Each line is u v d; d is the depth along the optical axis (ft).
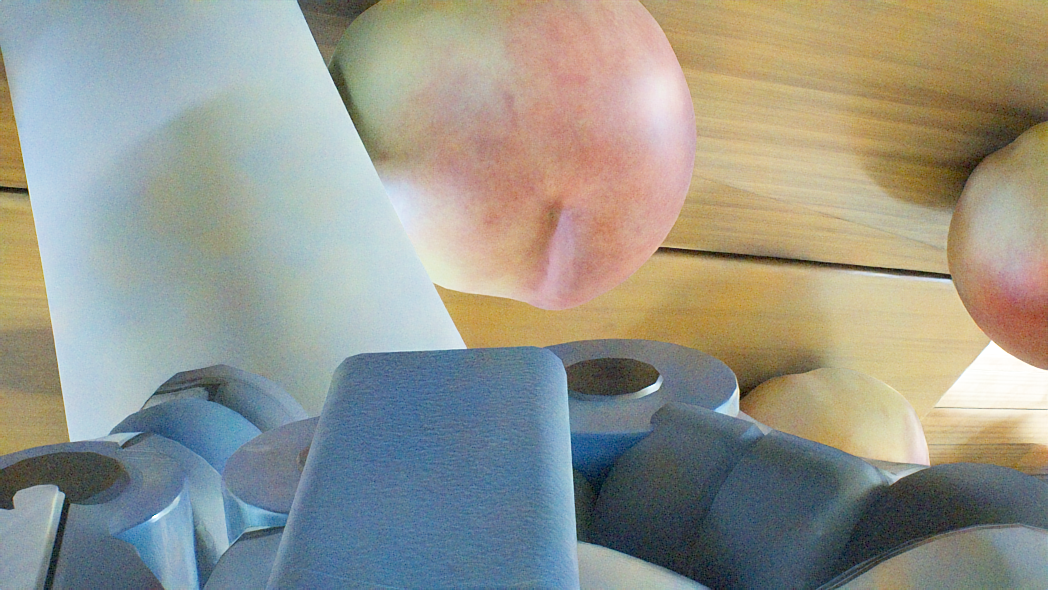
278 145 0.886
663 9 1.318
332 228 0.849
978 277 1.563
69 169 0.905
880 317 1.814
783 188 1.564
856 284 1.743
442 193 1.064
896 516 0.376
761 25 1.376
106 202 0.868
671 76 1.115
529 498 0.249
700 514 0.405
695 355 0.479
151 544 0.489
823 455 0.399
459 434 0.274
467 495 0.251
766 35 1.388
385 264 0.852
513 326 1.568
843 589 0.344
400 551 0.233
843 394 1.720
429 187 1.064
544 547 0.234
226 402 0.605
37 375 1.366
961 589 0.324
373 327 0.799
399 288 0.842
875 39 1.446
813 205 1.604
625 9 1.112
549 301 1.156
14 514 0.483
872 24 1.429
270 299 0.795
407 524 0.242
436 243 1.092
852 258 1.700
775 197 1.570
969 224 1.573
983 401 7.559
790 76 1.441
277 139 0.890
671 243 1.562
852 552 0.379
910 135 1.576
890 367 1.909
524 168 1.055
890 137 1.566
